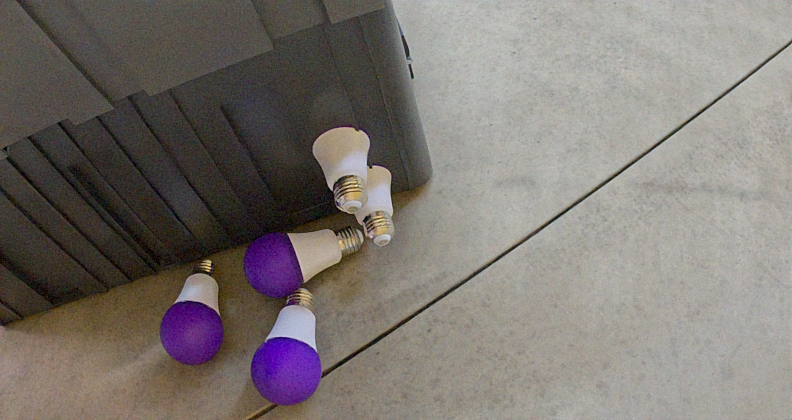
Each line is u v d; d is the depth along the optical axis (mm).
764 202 570
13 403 598
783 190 572
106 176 523
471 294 580
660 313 537
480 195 632
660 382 506
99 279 621
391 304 589
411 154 594
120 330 623
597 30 721
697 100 646
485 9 768
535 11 753
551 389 522
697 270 550
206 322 556
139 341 613
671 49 688
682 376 504
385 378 553
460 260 600
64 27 336
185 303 566
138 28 351
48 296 631
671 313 535
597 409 505
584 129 651
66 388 598
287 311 562
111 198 547
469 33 750
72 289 640
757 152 600
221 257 648
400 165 603
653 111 648
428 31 763
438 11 780
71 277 605
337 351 574
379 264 612
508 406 521
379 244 575
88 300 650
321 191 621
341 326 586
